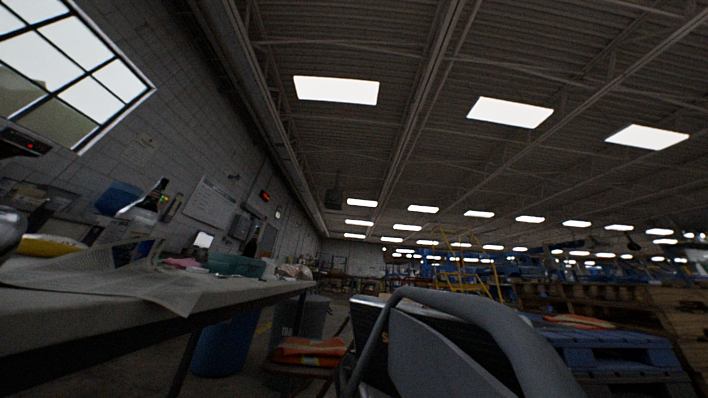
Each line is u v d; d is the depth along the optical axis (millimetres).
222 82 2869
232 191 3687
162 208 2142
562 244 9140
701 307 821
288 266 1049
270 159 4968
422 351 204
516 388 221
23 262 196
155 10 1795
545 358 63
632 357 733
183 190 2525
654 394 657
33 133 1133
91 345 146
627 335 762
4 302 92
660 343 700
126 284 194
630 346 696
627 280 8768
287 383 829
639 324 1033
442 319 297
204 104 2704
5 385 100
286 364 560
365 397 406
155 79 1938
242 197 4065
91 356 146
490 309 100
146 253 313
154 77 1924
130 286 190
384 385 353
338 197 6484
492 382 89
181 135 2390
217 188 3220
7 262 180
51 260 192
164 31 1933
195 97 2522
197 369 996
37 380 114
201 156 2792
